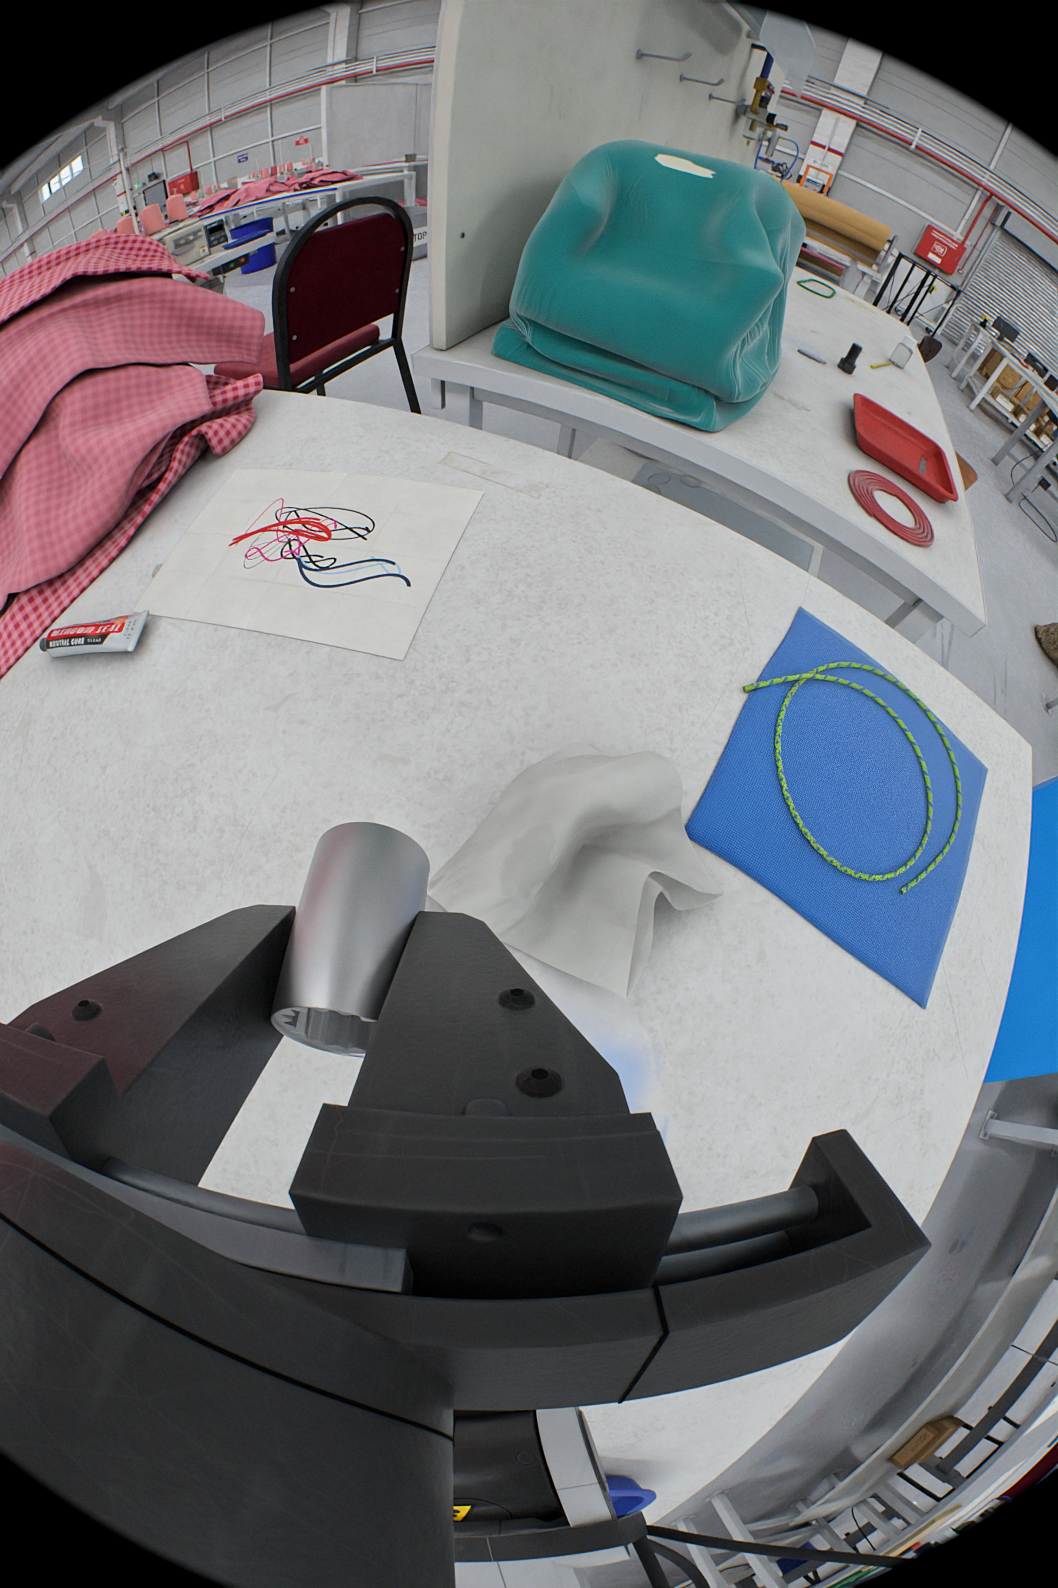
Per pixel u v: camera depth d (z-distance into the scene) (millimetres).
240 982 84
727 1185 237
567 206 235
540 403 441
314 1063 239
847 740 323
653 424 414
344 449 363
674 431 411
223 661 297
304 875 266
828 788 310
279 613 309
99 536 301
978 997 281
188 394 295
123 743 275
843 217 946
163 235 564
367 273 718
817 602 358
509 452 373
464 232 289
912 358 698
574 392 414
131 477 287
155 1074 54
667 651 327
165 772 273
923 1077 262
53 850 250
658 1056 257
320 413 379
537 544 343
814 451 433
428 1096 57
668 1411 178
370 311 850
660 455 477
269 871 265
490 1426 88
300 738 287
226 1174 213
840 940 282
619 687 315
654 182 216
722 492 1080
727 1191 236
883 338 710
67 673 284
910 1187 238
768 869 290
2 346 131
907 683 347
